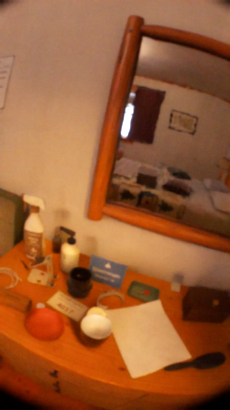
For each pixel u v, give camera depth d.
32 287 0.649
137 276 0.831
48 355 0.420
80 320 0.574
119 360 0.454
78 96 0.706
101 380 0.380
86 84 0.683
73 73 0.680
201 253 0.770
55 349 0.447
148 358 0.470
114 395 0.468
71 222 0.887
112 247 0.871
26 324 0.465
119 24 0.567
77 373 0.396
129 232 0.826
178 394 0.339
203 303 0.624
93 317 0.510
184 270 0.815
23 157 0.854
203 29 0.494
